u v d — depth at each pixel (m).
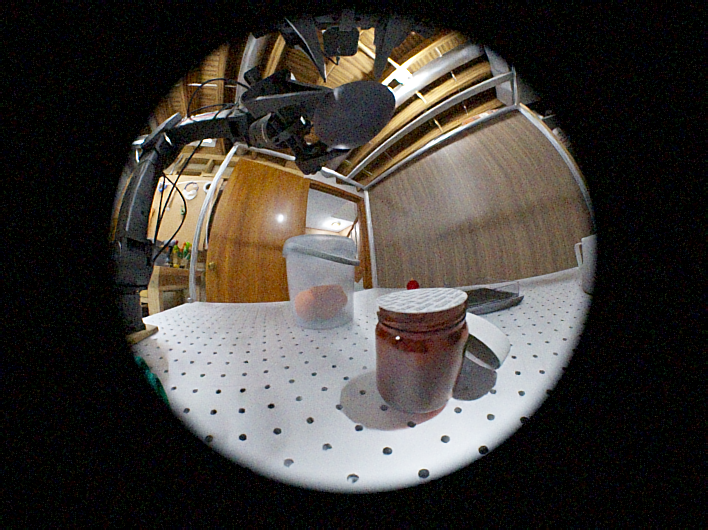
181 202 0.425
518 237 0.214
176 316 0.085
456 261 0.429
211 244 0.583
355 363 0.110
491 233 0.308
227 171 0.825
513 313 0.090
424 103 0.517
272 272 0.920
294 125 0.091
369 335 0.180
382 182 0.801
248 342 0.122
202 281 0.604
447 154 0.426
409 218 0.634
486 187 0.306
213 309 0.206
